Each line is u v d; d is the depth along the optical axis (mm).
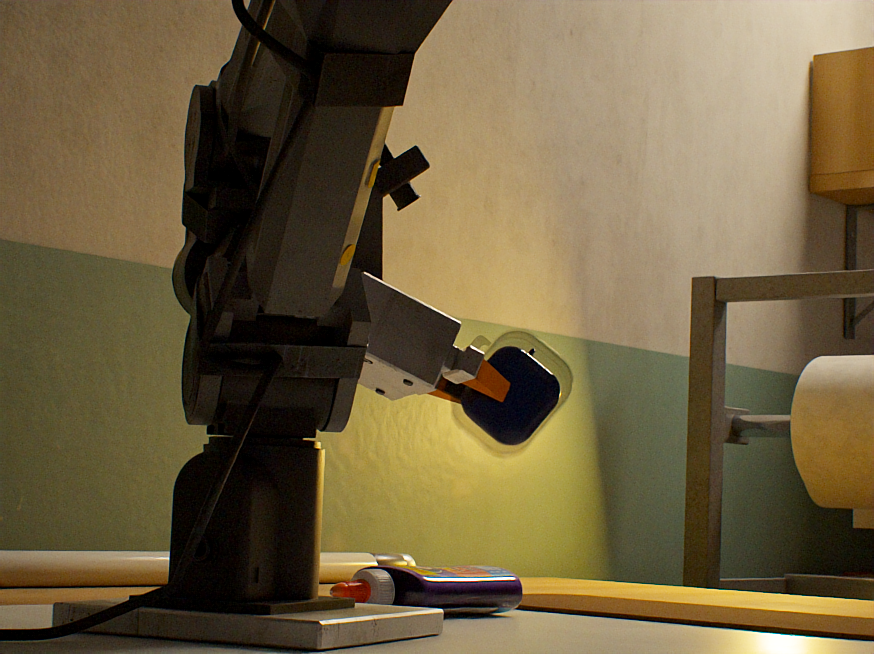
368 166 833
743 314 2149
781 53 2244
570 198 1873
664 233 2015
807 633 1087
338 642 845
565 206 1865
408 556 1544
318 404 921
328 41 780
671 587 1680
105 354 1376
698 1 2089
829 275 1848
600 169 1919
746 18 2177
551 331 1839
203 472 884
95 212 1375
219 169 1011
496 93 1778
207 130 998
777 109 2231
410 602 1083
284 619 837
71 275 1353
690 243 2059
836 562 2315
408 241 1665
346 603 935
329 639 836
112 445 1379
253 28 777
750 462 2148
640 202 1978
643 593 1535
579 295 1880
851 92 2260
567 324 1862
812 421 1840
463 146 1734
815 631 1084
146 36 1421
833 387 1839
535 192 1825
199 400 903
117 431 1383
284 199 839
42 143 1337
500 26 1787
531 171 1820
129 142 1403
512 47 1801
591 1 1915
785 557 2209
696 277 1947
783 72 2246
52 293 1338
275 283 870
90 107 1374
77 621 825
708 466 1913
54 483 1334
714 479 1919
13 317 1310
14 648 782
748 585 1991
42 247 1332
